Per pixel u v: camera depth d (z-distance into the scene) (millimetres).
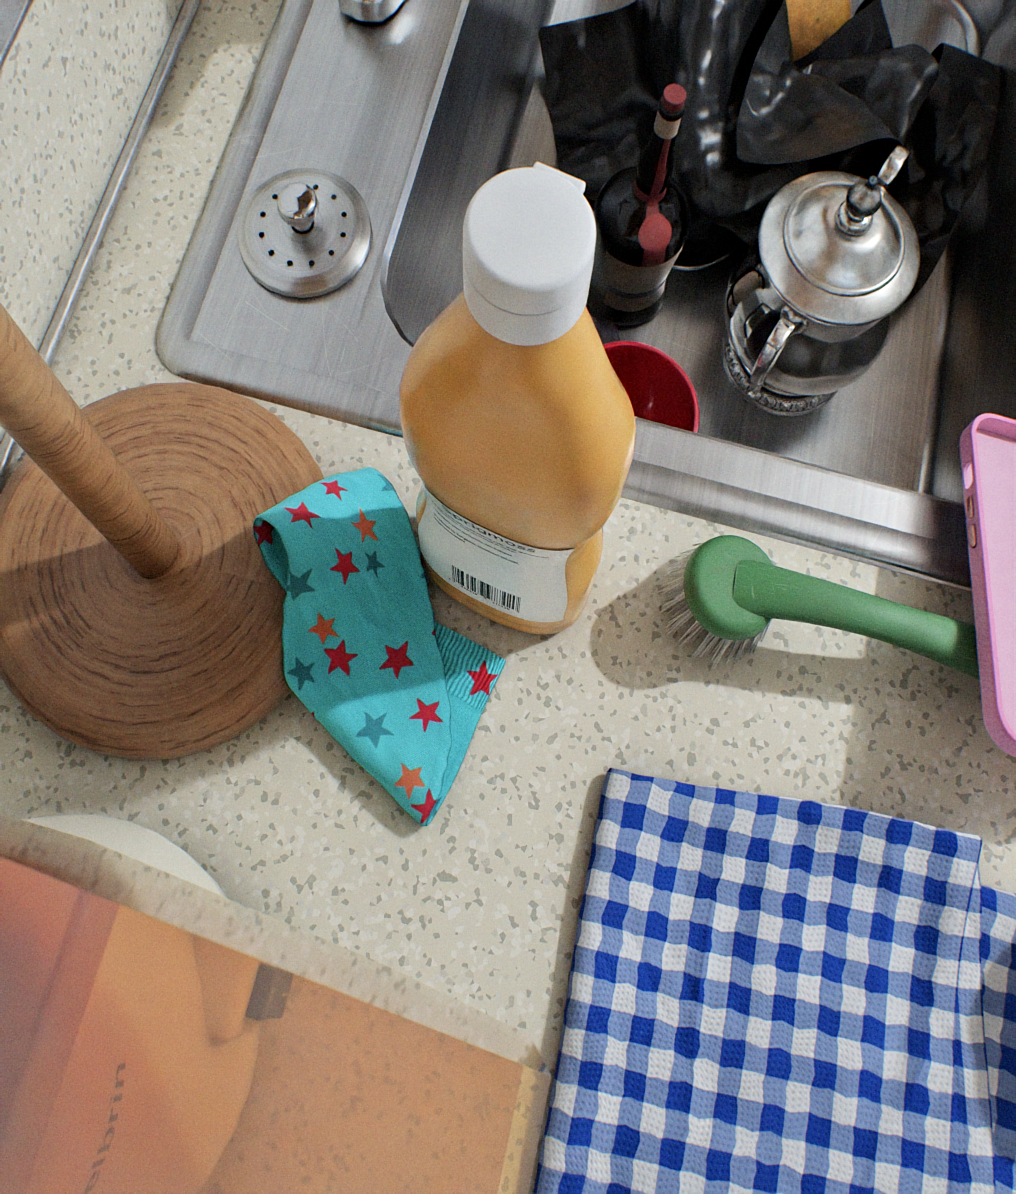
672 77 634
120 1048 262
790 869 407
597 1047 380
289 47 523
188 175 502
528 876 408
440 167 551
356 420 463
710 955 395
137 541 385
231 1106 344
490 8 590
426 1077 385
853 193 529
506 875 408
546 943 401
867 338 588
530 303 232
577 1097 374
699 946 397
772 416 662
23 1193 216
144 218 494
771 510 453
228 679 408
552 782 419
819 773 423
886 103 654
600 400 281
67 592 417
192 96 516
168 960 307
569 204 234
